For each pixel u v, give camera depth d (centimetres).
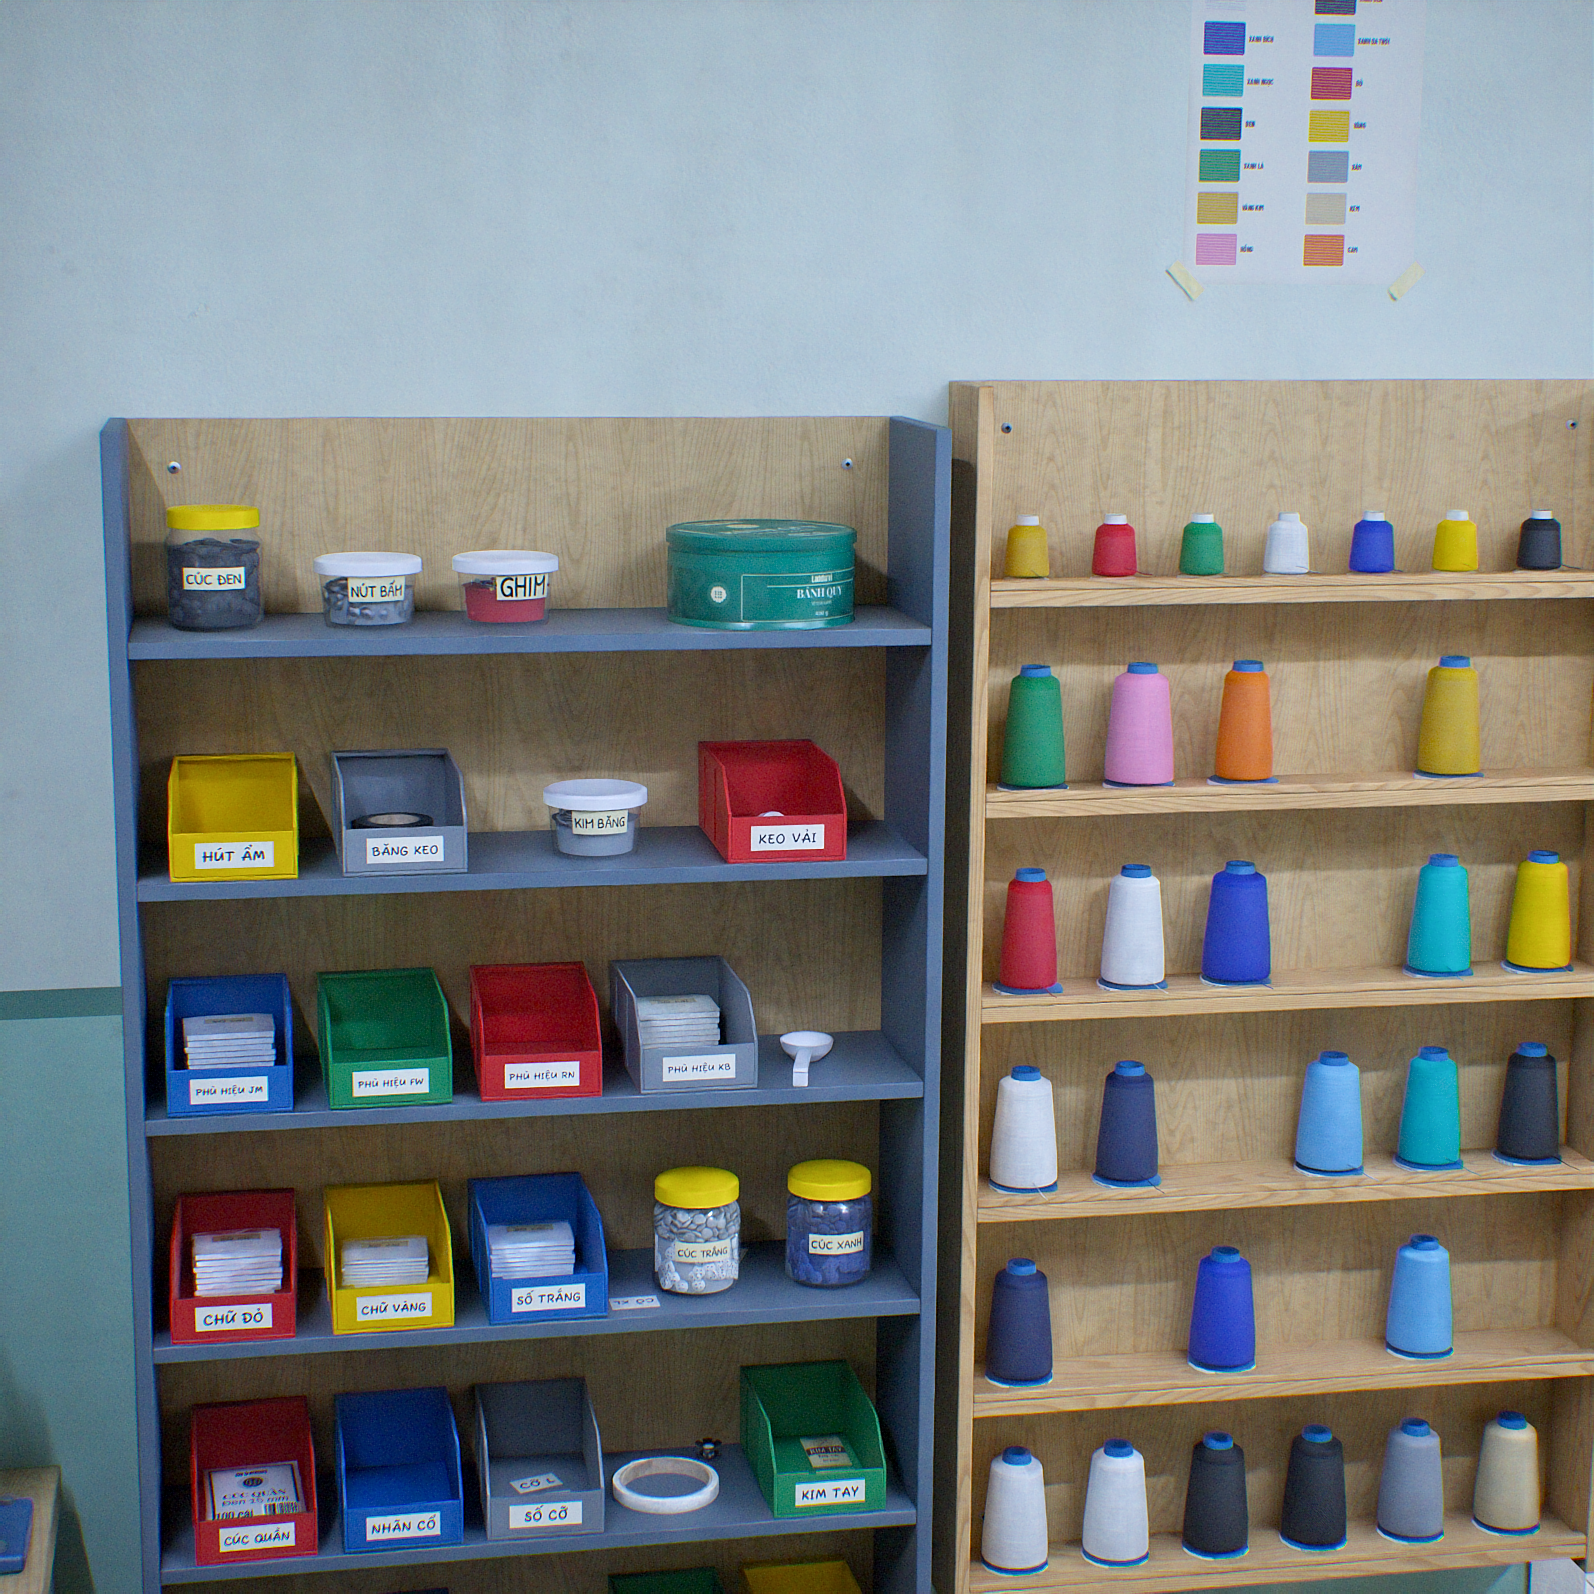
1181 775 252.7
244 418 231.3
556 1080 230.0
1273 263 246.2
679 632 224.9
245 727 236.0
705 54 233.8
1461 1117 264.4
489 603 226.6
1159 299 245.0
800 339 239.7
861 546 243.2
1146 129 242.0
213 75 226.7
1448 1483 271.4
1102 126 241.2
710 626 227.3
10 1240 241.3
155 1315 234.7
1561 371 253.3
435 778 239.4
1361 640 253.6
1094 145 241.4
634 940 245.9
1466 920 254.5
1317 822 256.1
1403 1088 262.7
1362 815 256.8
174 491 231.3
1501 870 260.4
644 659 241.4
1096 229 242.8
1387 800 247.2
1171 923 255.2
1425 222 248.3
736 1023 240.0
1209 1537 260.4
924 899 233.9
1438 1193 255.4
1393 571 252.9
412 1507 234.6
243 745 236.3
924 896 233.8
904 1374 246.3
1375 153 246.1
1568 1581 276.6
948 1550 255.2
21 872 235.6
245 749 236.4
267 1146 243.1
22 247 226.4
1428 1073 256.7
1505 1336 267.3
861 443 241.5
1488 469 252.8
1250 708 246.5
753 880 229.8
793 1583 259.7
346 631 223.8
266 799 236.9
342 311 232.1
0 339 227.4
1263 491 249.2
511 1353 250.9
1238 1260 257.5
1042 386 243.6
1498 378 252.3
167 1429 246.1
